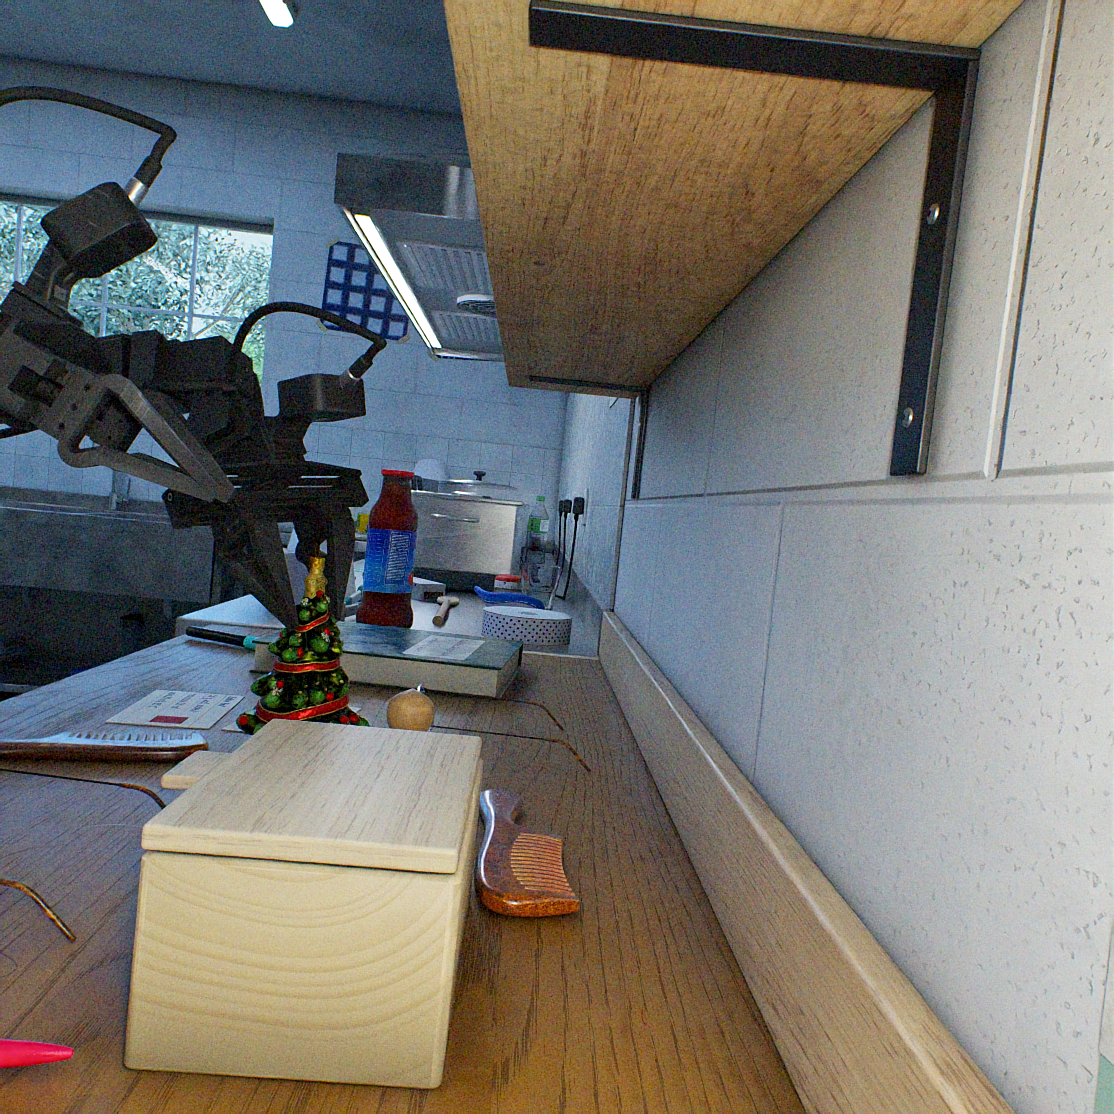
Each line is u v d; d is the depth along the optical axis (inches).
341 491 28.27
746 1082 13.79
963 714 11.09
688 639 29.10
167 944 12.60
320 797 14.24
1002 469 10.74
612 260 23.77
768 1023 15.13
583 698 40.65
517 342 36.99
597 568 64.01
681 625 30.58
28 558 145.10
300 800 14.02
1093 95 9.73
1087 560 8.98
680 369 36.41
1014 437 10.55
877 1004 11.08
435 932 12.70
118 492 169.30
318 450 169.93
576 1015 15.10
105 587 145.69
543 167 17.82
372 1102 12.50
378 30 140.62
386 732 18.46
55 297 20.49
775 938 15.17
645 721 31.71
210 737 28.95
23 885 15.80
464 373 170.19
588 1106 12.86
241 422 27.11
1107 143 9.39
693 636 28.33
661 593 35.60
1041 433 10.01
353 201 68.14
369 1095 12.64
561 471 165.49
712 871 19.94
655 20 12.03
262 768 15.39
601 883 20.53
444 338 126.46
